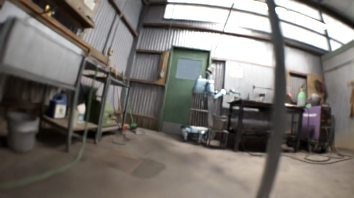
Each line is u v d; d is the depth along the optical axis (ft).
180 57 11.074
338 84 6.476
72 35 4.917
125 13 9.601
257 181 2.989
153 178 3.038
